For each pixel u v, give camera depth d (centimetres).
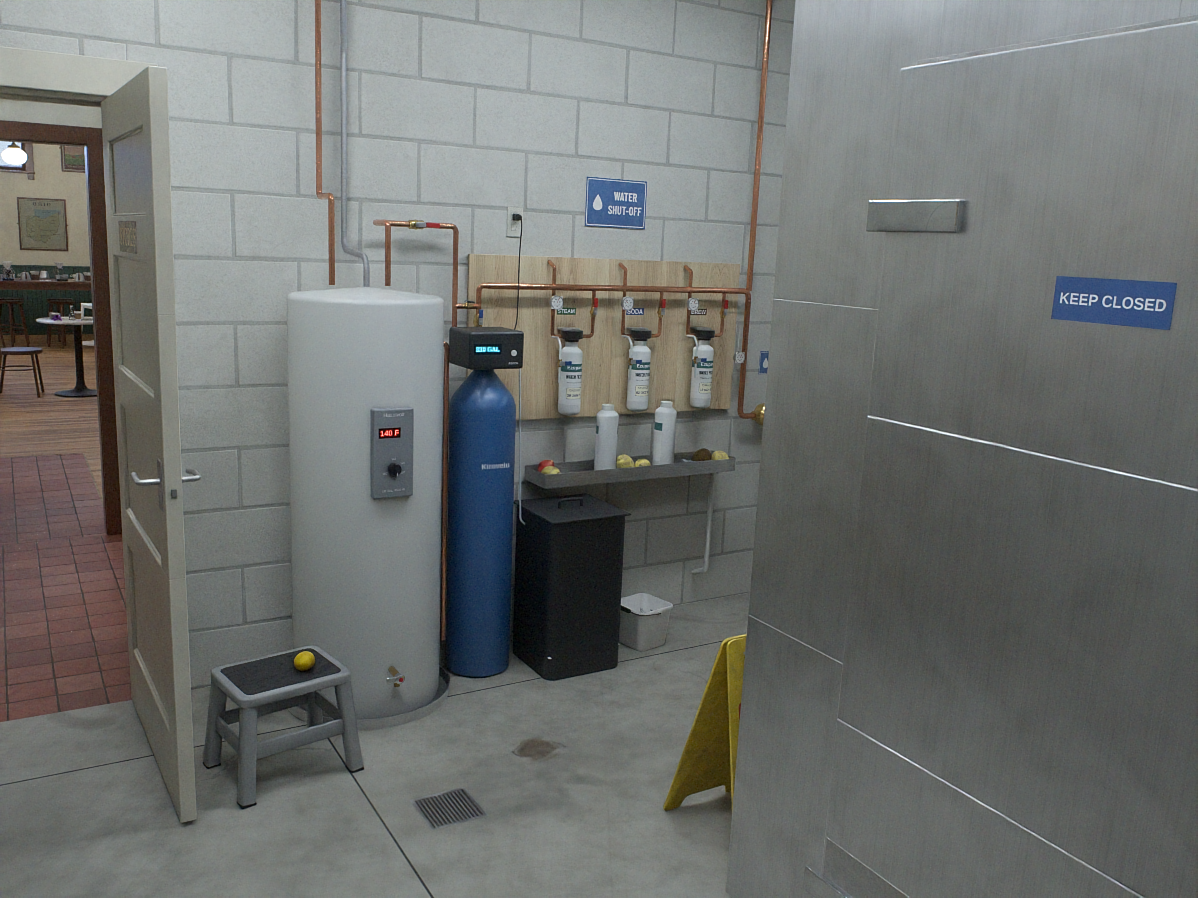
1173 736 150.5
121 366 321.2
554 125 398.6
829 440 220.9
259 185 346.4
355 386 323.4
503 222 395.5
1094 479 159.2
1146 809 154.9
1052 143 161.6
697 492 472.1
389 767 320.5
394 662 346.9
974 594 180.8
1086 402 159.5
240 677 304.6
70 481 658.9
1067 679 165.5
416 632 351.0
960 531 182.6
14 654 390.8
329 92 352.2
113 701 356.1
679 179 433.4
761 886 251.8
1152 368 149.8
